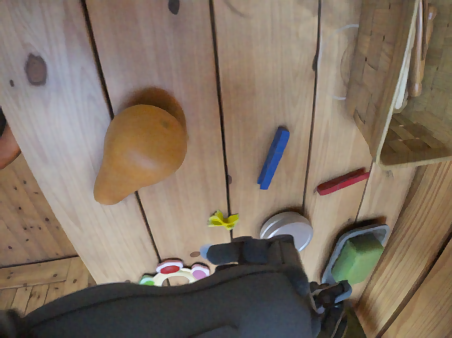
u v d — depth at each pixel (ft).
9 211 3.475
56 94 0.698
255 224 1.138
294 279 0.272
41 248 3.956
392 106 0.618
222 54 0.738
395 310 1.484
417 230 1.251
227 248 0.446
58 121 0.739
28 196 3.419
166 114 0.704
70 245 4.036
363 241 1.287
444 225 1.074
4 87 0.650
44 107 0.708
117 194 0.765
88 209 0.926
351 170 1.089
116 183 0.713
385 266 1.547
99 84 0.712
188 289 0.233
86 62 0.672
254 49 0.747
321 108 0.898
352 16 0.740
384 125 0.653
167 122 0.689
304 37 0.753
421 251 1.235
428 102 0.869
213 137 0.876
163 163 0.646
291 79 0.820
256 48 0.747
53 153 0.788
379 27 0.646
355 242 1.286
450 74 0.766
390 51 0.608
